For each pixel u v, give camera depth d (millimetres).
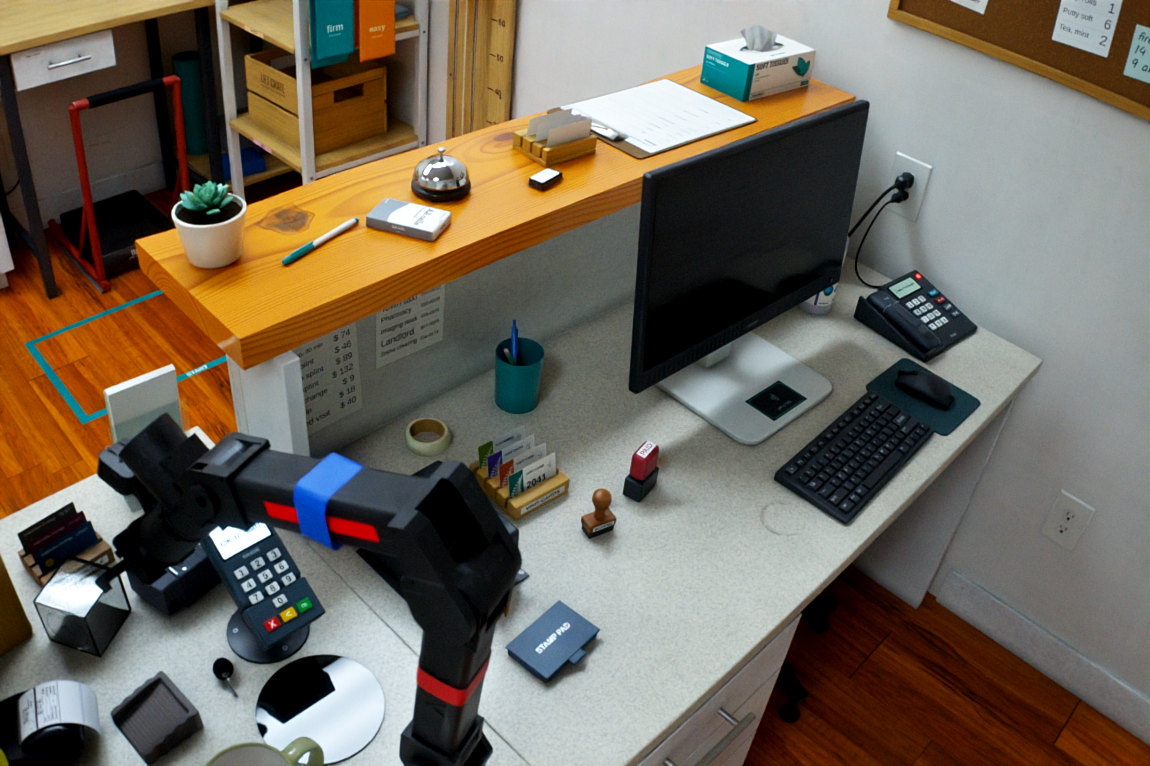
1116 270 1677
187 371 2706
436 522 753
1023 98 1682
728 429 1534
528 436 1406
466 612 731
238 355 1097
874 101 1909
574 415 1548
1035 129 1689
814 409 1615
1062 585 2008
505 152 1515
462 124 2765
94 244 2874
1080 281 1737
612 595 1265
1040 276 1794
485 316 1543
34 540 1159
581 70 2458
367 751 1050
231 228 1155
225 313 1112
